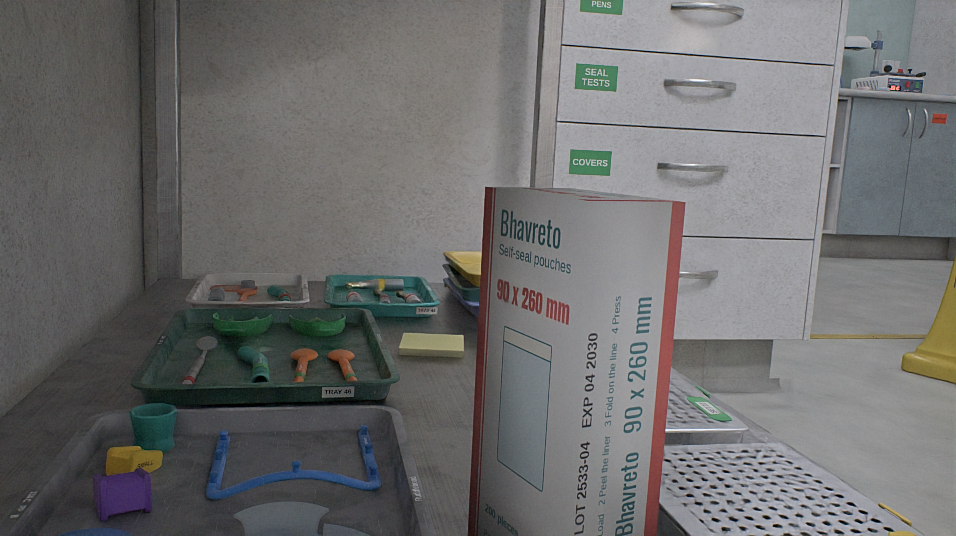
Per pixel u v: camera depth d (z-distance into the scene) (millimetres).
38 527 480
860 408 1680
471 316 1160
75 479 550
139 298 1170
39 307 900
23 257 848
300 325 982
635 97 1550
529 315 421
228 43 1389
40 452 608
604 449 404
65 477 534
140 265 1404
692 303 1645
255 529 498
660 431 422
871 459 1394
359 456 620
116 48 1216
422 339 974
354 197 1474
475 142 1502
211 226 1433
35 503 483
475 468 479
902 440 1498
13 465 583
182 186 1412
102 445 615
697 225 1619
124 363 846
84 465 572
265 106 1418
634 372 406
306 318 1052
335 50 1426
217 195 1426
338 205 1471
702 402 688
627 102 1548
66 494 530
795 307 1693
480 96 1490
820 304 2875
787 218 1656
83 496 531
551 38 1401
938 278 3701
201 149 1408
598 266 383
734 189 1622
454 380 843
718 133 1596
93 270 1112
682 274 1594
